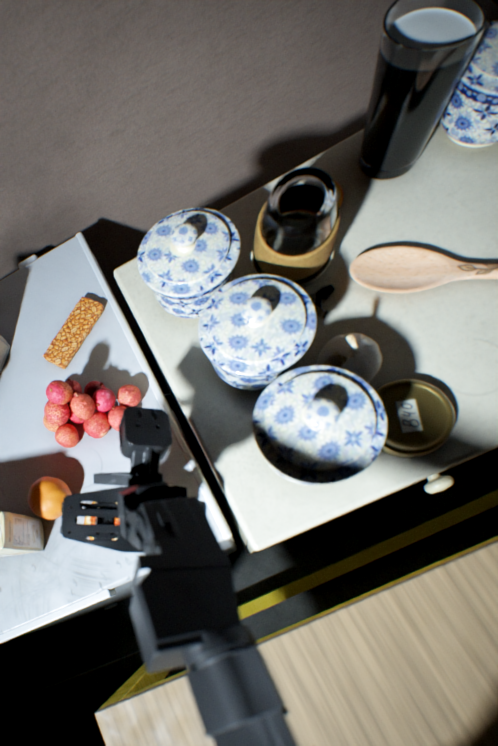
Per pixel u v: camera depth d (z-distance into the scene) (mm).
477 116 436
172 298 471
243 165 800
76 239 717
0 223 721
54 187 699
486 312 435
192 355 519
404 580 517
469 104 432
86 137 646
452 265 444
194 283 448
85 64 560
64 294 696
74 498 413
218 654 237
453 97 444
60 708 1374
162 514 306
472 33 375
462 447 413
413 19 396
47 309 699
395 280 463
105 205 767
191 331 527
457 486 1200
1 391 687
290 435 376
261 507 455
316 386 380
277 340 401
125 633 1372
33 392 668
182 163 748
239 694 225
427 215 476
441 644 484
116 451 604
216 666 238
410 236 476
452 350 436
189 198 822
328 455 364
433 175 485
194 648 244
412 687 482
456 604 488
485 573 487
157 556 278
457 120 453
